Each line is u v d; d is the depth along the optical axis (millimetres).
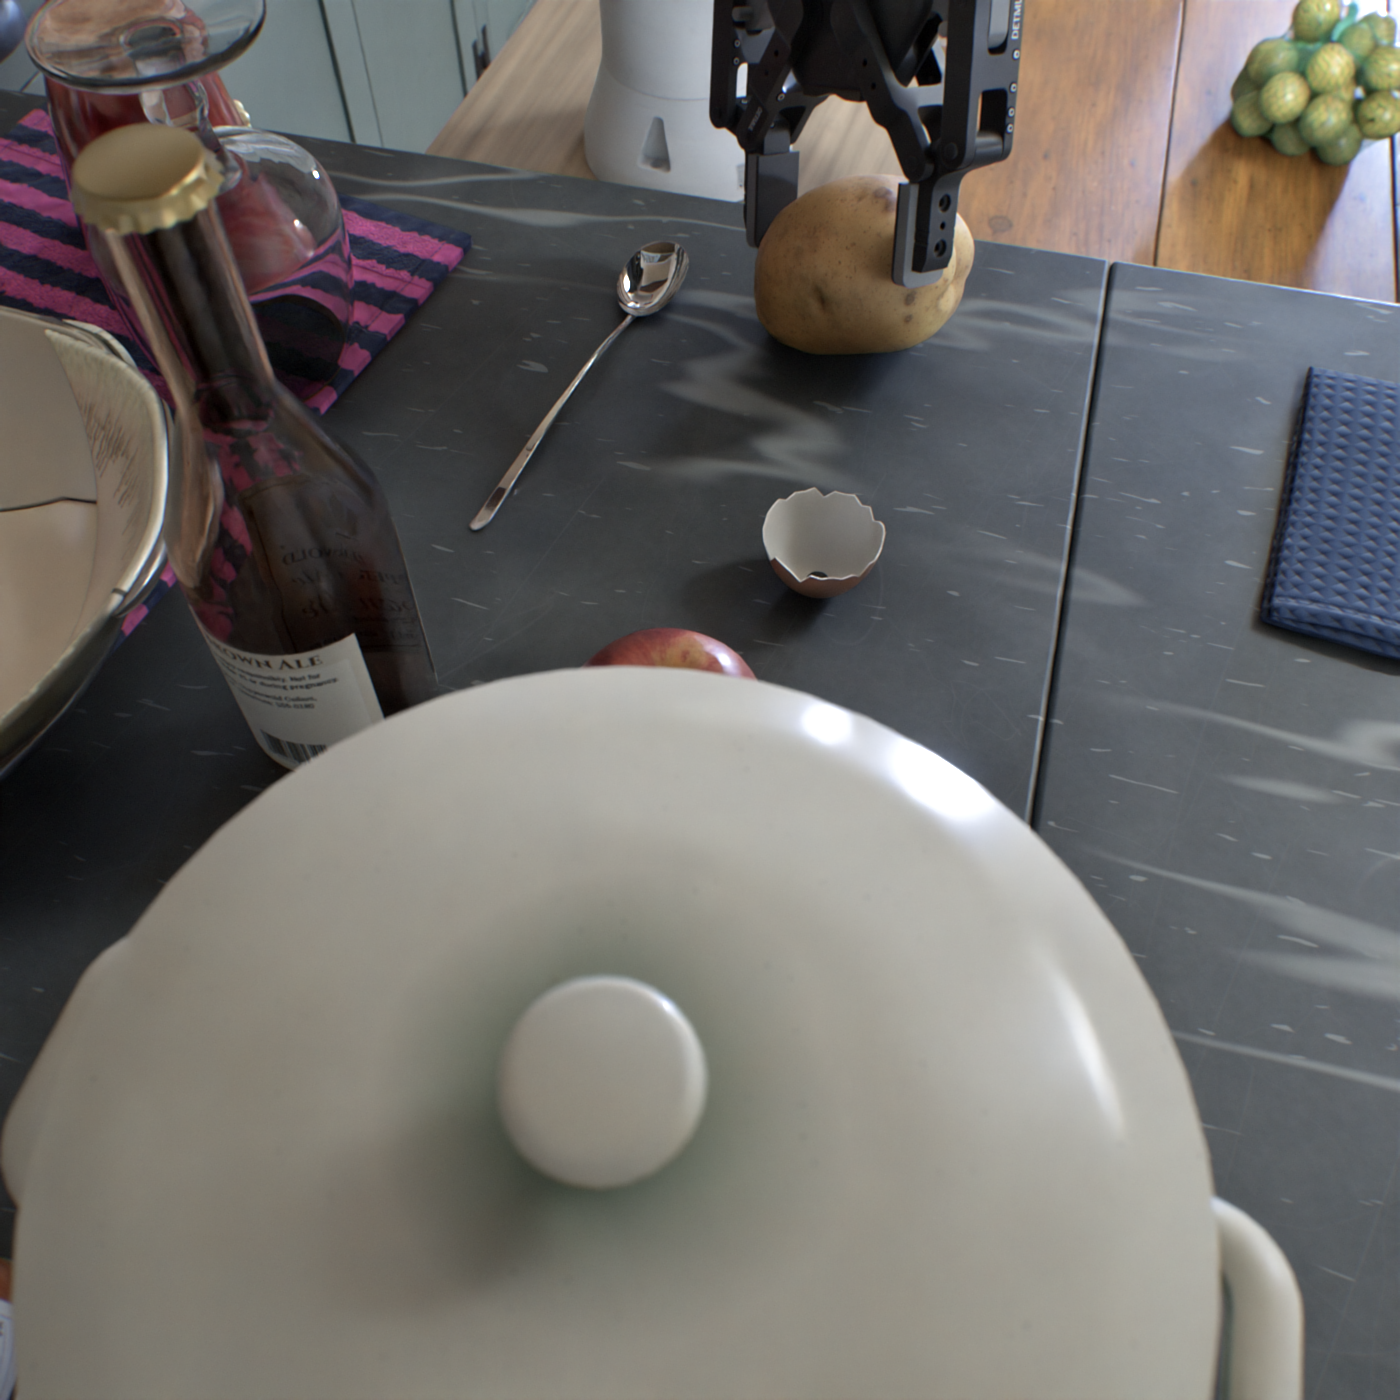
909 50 485
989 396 562
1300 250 1993
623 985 179
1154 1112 200
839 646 492
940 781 233
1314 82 2009
